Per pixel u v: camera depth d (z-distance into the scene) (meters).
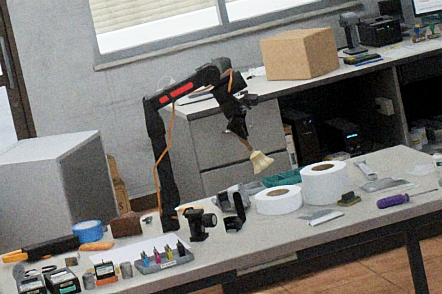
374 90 5.907
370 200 3.861
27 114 7.229
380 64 5.598
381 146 5.924
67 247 4.036
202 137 5.454
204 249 3.739
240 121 3.962
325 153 6.031
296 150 5.757
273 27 7.512
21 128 7.241
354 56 5.779
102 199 5.654
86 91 7.294
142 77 7.359
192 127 5.443
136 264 3.673
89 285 3.596
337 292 5.325
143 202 7.384
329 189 3.908
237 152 5.489
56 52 7.249
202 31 7.454
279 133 5.525
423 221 3.768
